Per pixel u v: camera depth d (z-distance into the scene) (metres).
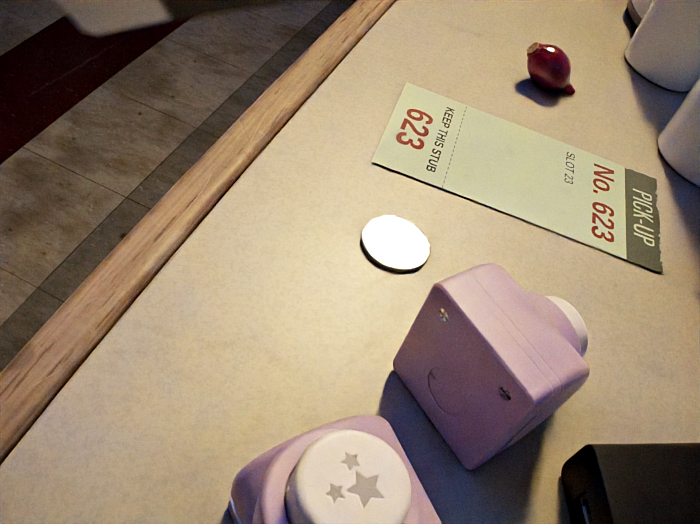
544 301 0.170
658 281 0.232
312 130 0.244
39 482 0.144
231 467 0.156
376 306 0.197
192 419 0.162
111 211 1.385
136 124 1.576
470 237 0.225
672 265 0.240
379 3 0.319
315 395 0.174
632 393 0.197
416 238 0.217
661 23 0.312
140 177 1.466
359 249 0.211
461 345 0.152
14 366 0.160
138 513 0.145
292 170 0.228
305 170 0.229
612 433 0.186
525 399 0.138
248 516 0.132
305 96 0.258
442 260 0.215
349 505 0.109
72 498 0.143
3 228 1.297
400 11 0.319
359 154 0.241
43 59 1.666
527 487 0.169
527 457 0.175
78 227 1.340
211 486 0.152
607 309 0.217
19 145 1.452
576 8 0.370
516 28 0.335
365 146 0.244
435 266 0.213
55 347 0.166
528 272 0.220
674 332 0.217
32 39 1.712
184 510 0.147
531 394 0.137
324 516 0.107
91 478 0.147
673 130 0.278
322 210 0.218
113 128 1.551
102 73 1.676
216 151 0.225
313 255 0.205
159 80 1.704
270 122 0.241
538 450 0.177
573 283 0.222
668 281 0.233
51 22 1.779
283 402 0.170
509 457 0.174
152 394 0.164
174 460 0.154
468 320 0.147
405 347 0.173
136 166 1.485
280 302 0.191
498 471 0.170
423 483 0.164
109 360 0.167
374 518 0.109
